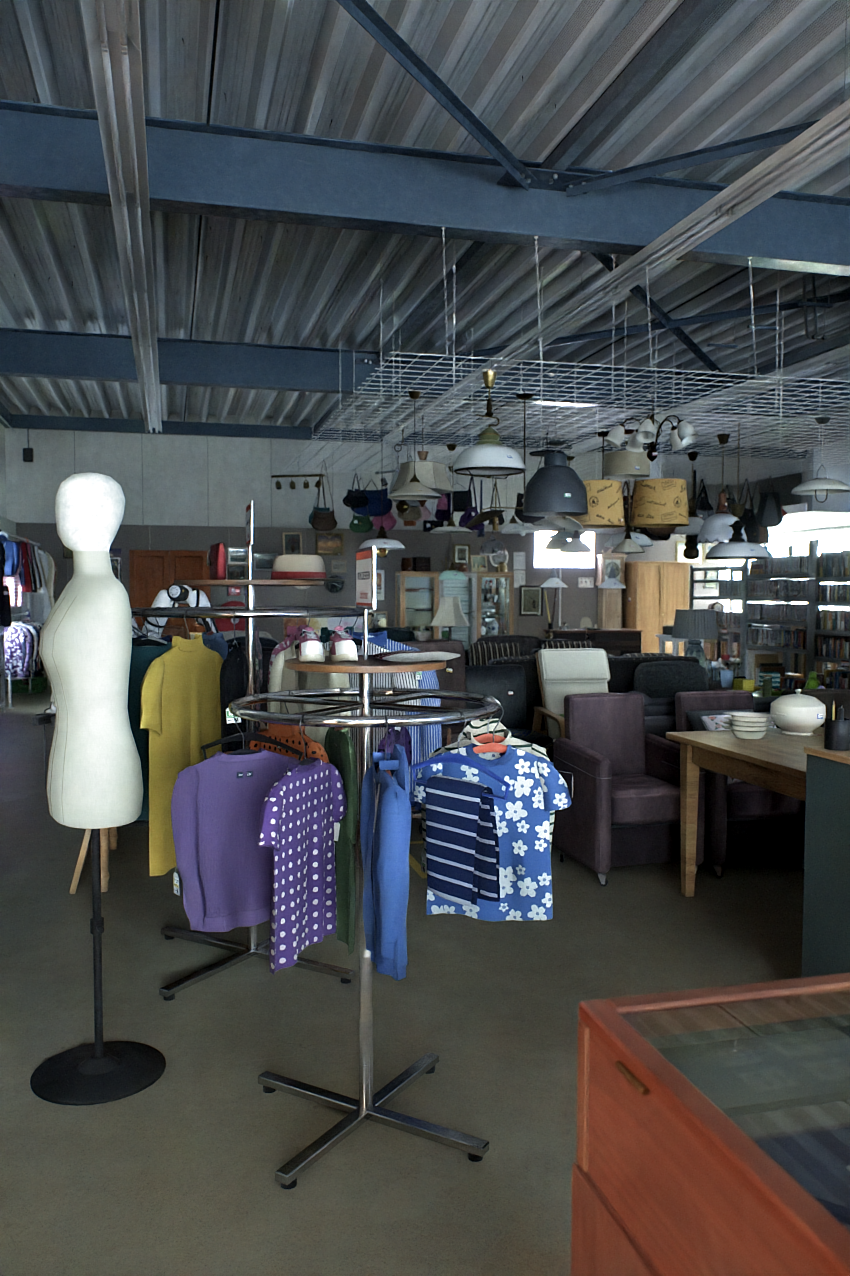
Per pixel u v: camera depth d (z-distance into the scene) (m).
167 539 15.587
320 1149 2.450
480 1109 2.721
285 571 3.719
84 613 2.696
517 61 5.238
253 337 10.953
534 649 10.597
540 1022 3.272
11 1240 2.167
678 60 5.028
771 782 3.979
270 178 5.838
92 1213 2.262
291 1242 2.162
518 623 17.103
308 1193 2.339
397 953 2.126
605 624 17.259
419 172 6.055
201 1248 2.142
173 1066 2.963
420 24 4.898
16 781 7.406
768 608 11.143
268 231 7.606
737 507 8.017
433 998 3.464
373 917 2.333
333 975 3.614
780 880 4.897
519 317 9.841
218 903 2.385
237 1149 2.523
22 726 10.428
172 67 5.319
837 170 6.469
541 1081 2.877
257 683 4.017
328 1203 2.301
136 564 15.418
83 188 5.587
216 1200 2.311
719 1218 0.843
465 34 4.748
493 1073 2.925
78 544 2.783
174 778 3.258
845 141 4.637
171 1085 2.849
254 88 5.413
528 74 5.363
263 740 2.704
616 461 8.182
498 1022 3.272
